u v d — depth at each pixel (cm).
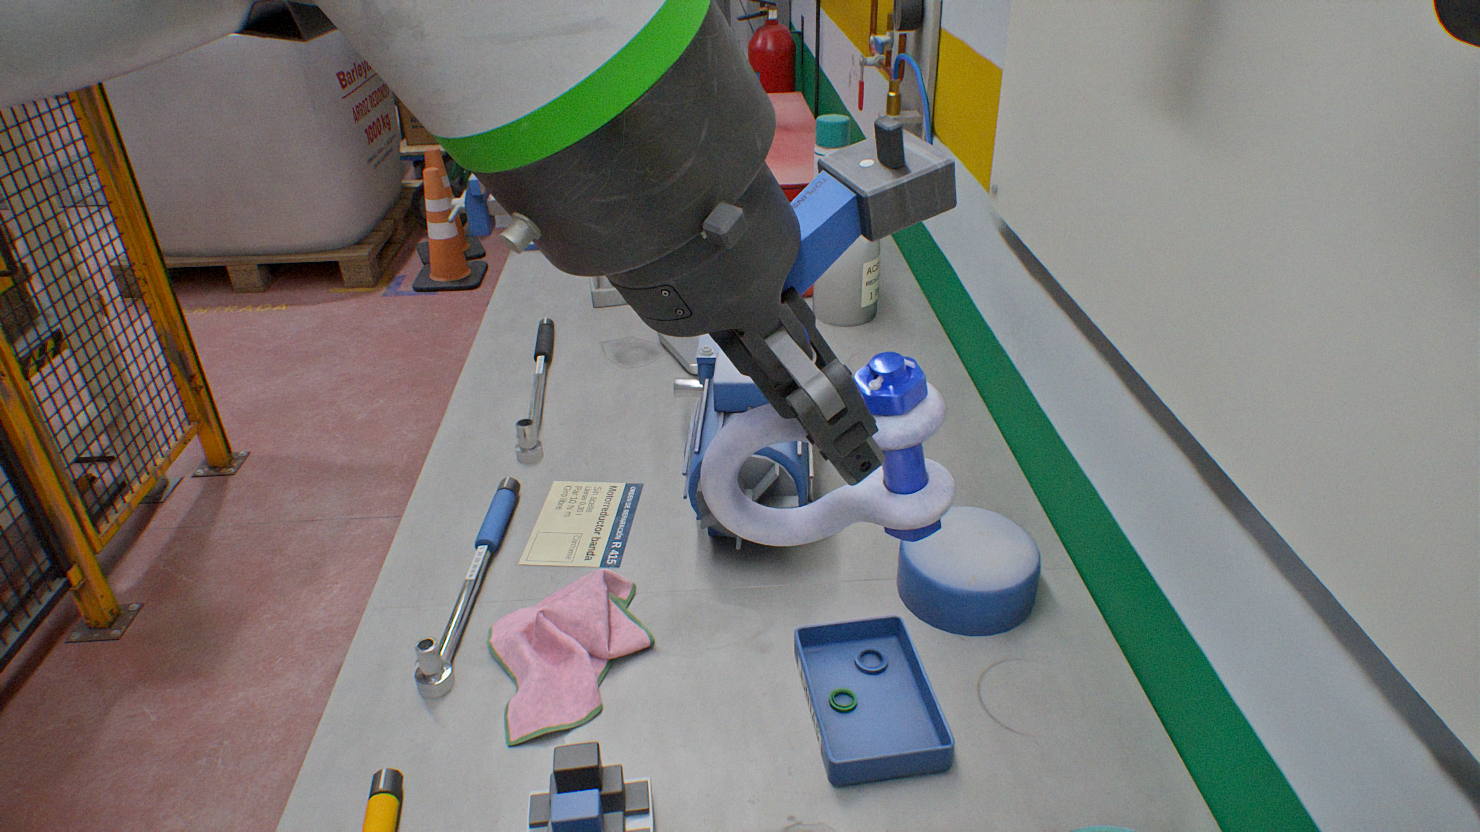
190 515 257.5
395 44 26.3
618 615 88.5
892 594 92.6
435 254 384.8
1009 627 88.0
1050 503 102.2
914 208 38.4
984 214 120.3
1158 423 77.0
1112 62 77.5
